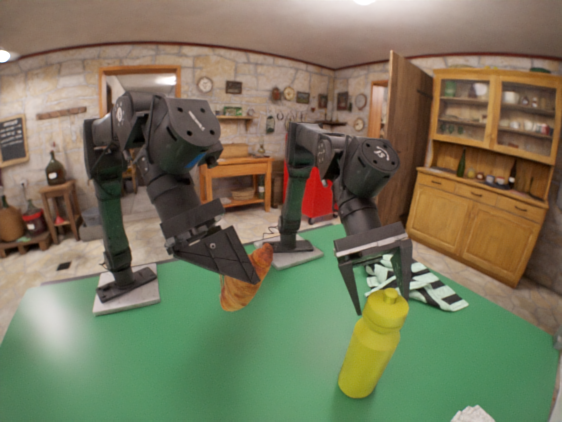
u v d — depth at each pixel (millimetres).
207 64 2618
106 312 480
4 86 1279
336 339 484
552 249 1401
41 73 1538
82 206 2327
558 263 1338
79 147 2117
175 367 385
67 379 283
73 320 431
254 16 1802
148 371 363
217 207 246
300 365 418
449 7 1129
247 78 2964
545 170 1394
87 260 1800
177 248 223
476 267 1873
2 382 191
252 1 1511
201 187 3058
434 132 2191
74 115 1964
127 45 2017
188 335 470
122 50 2009
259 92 3129
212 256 237
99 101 2075
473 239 1858
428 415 284
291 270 750
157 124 206
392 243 279
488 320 480
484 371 339
